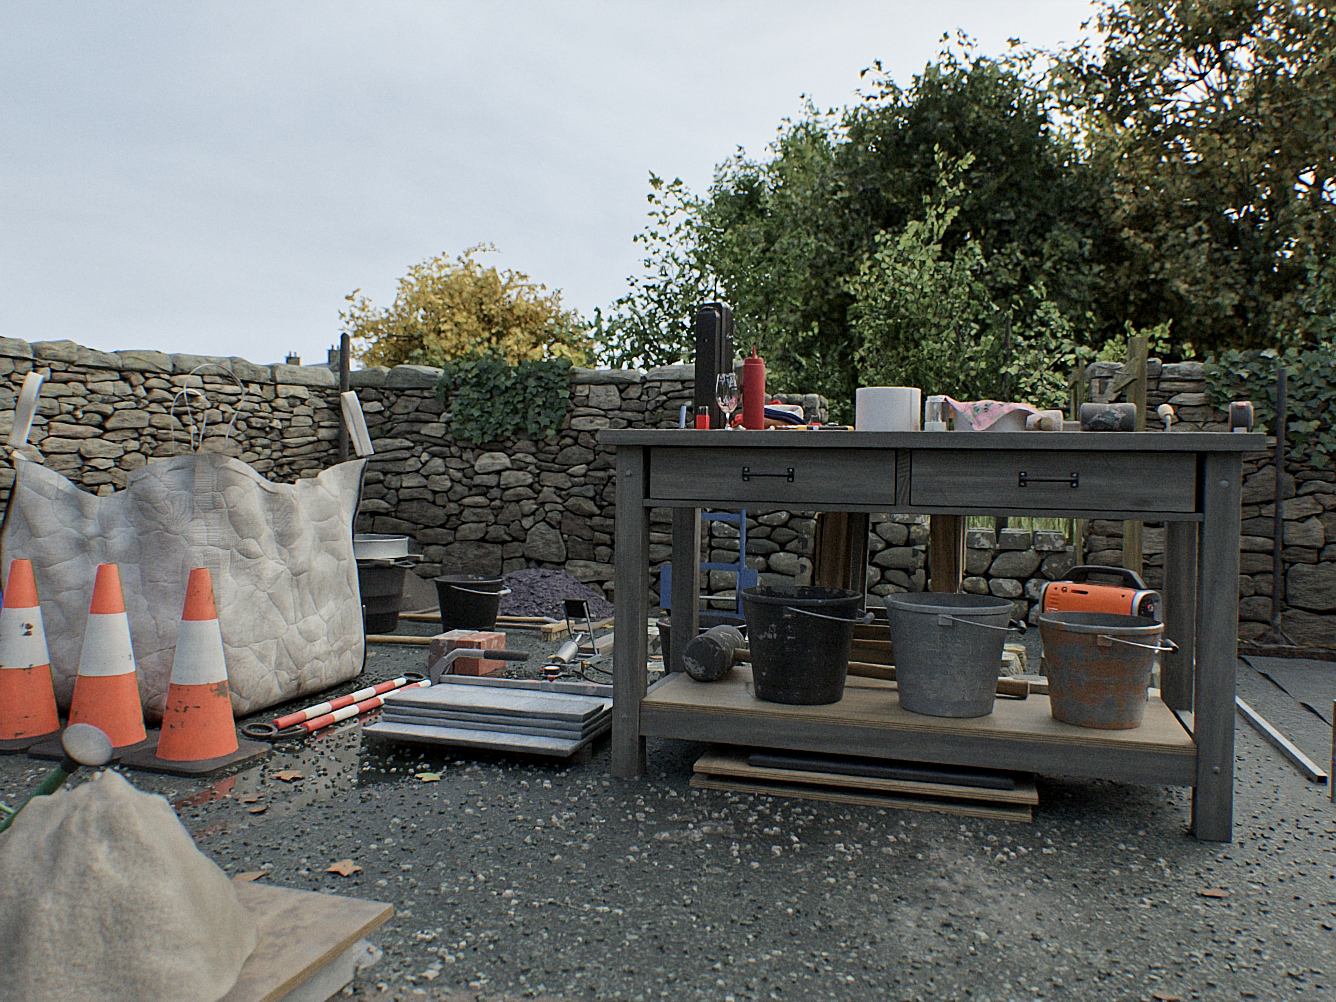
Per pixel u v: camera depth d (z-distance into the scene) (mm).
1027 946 1738
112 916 1274
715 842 2199
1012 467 2374
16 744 2777
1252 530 5154
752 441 2509
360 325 36977
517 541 6318
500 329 37450
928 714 2520
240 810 2333
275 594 3262
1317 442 5127
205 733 2676
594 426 6158
